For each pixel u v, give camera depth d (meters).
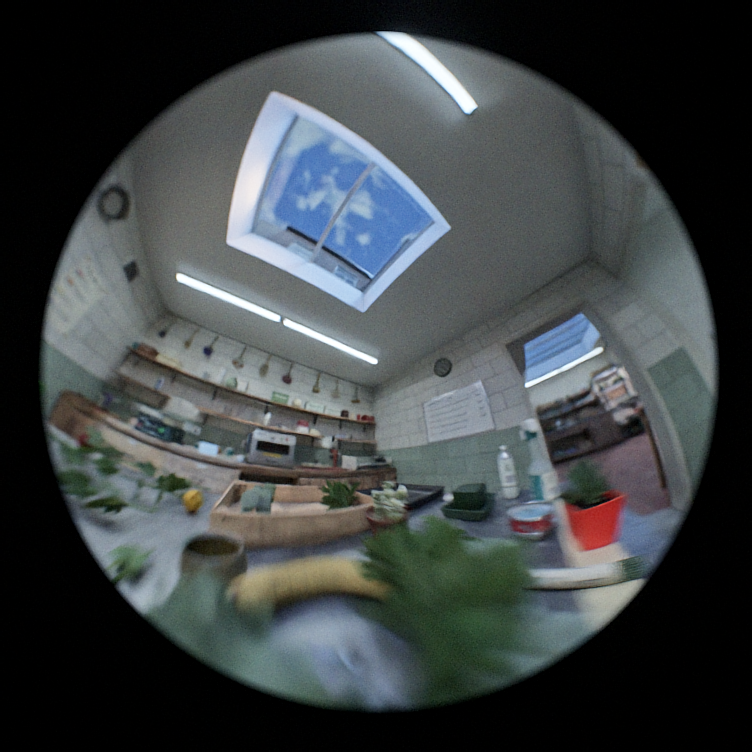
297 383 2.236
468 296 1.392
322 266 4.371
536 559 0.068
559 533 0.086
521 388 1.158
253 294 1.247
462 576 0.052
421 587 0.056
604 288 0.503
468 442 1.435
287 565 0.090
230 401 1.455
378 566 0.100
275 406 1.863
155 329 0.848
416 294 1.421
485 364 1.563
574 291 0.787
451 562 0.064
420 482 1.681
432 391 2.073
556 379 3.046
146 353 0.661
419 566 0.072
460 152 0.351
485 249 0.935
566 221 0.451
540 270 0.946
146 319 0.688
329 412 2.198
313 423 2.144
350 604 0.068
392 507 0.243
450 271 1.174
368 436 2.698
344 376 2.874
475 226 0.788
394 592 0.058
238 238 0.823
